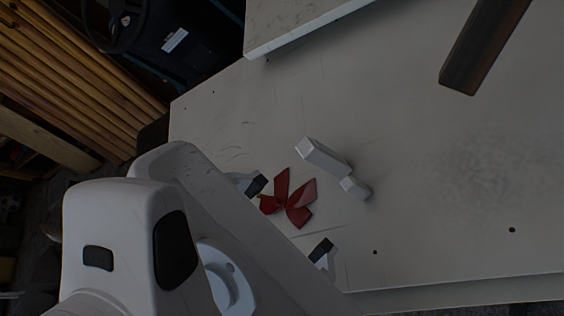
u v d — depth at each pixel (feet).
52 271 10.049
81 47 6.825
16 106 9.278
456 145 1.197
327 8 1.503
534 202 1.023
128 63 7.987
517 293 1.039
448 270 1.112
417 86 1.343
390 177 1.314
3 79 7.779
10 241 12.946
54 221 11.747
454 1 1.342
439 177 1.204
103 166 10.563
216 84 2.167
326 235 1.416
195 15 4.901
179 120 2.319
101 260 0.508
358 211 1.357
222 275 0.711
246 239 0.797
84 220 0.538
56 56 7.088
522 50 1.150
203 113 2.171
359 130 1.451
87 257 0.527
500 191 1.082
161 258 0.485
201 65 5.531
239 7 5.444
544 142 1.046
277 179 1.643
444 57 1.307
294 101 1.722
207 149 2.049
